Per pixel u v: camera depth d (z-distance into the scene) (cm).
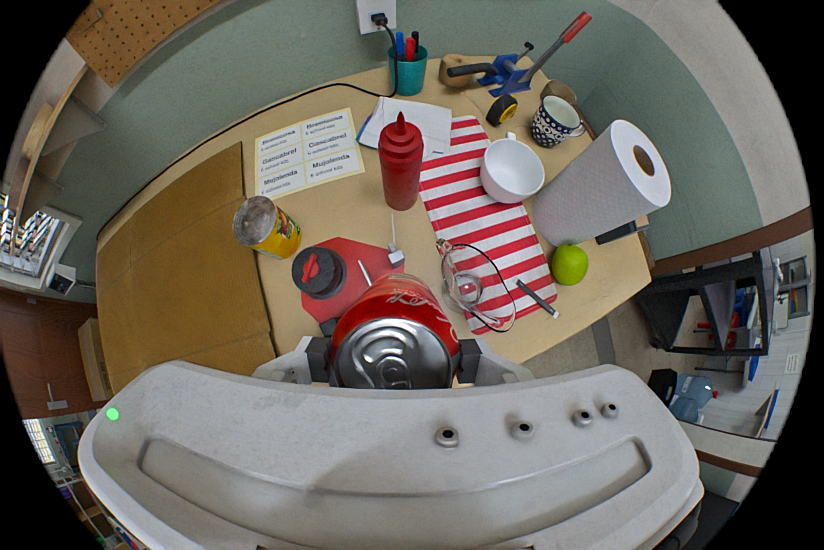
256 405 6.1
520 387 7.4
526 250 41.4
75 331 54.4
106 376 54.6
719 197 32.2
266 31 28.7
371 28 34.2
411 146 26.2
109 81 12.9
